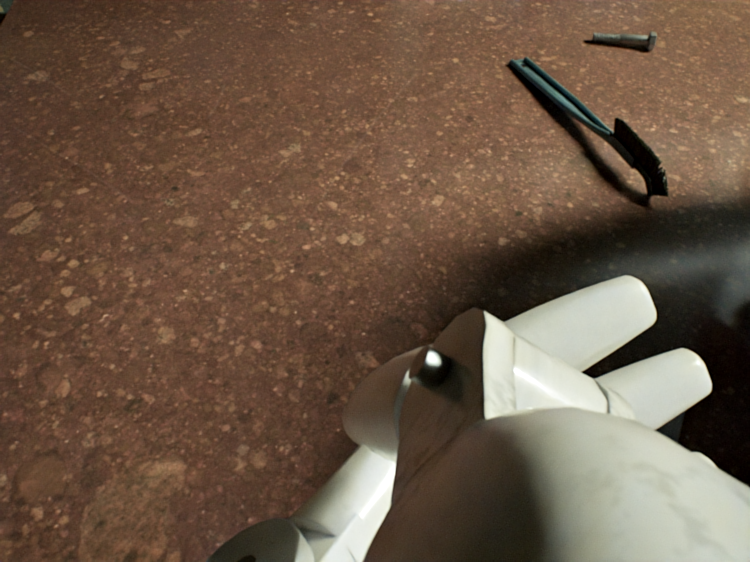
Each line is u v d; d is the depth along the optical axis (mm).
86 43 564
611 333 100
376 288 360
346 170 437
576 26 601
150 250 379
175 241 385
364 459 87
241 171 435
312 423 298
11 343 329
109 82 517
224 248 381
